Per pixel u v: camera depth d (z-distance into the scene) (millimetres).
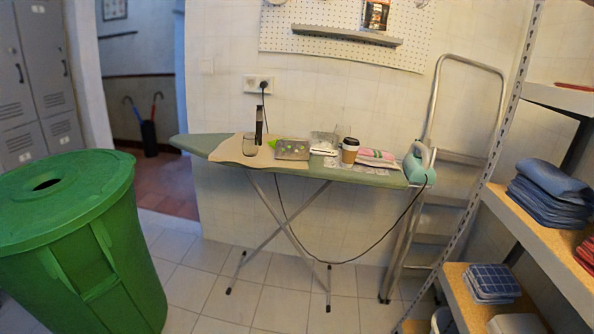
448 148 1121
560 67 592
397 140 1143
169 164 2634
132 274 745
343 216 1394
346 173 827
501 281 635
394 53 935
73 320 544
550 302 546
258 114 909
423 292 887
